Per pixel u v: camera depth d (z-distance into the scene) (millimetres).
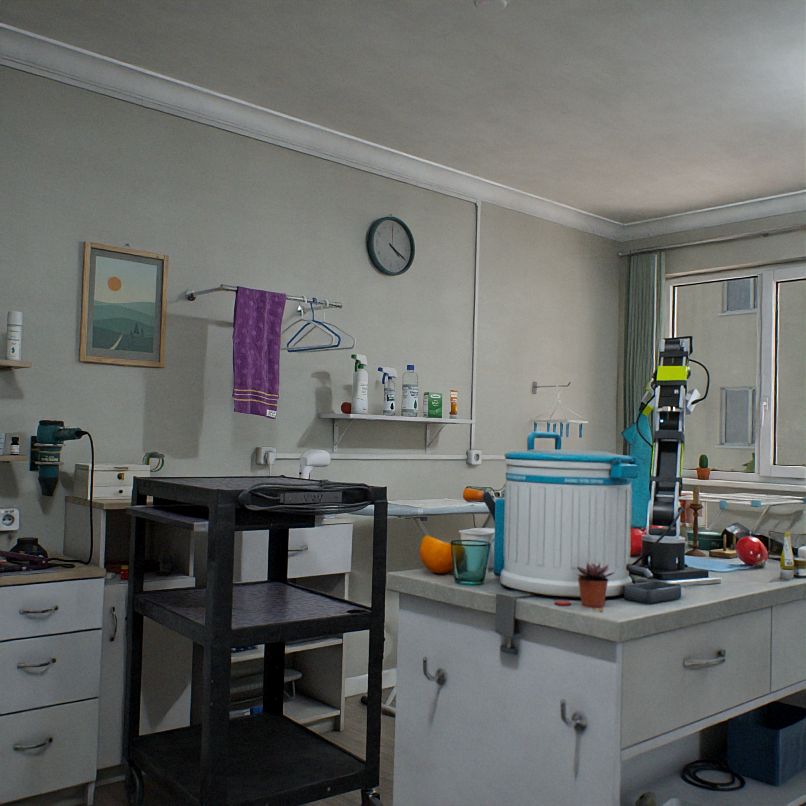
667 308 5379
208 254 3573
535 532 1699
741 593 1796
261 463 3687
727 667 1767
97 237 3261
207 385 3565
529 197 4845
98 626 2791
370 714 2633
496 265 4755
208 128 3577
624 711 1522
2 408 3030
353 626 2601
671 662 1626
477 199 4638
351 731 3555
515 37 2949
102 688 2900
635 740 1544
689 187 4613
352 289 4079
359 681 4074
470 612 1768
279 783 2526
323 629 2538
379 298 4190
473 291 4631
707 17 2772
